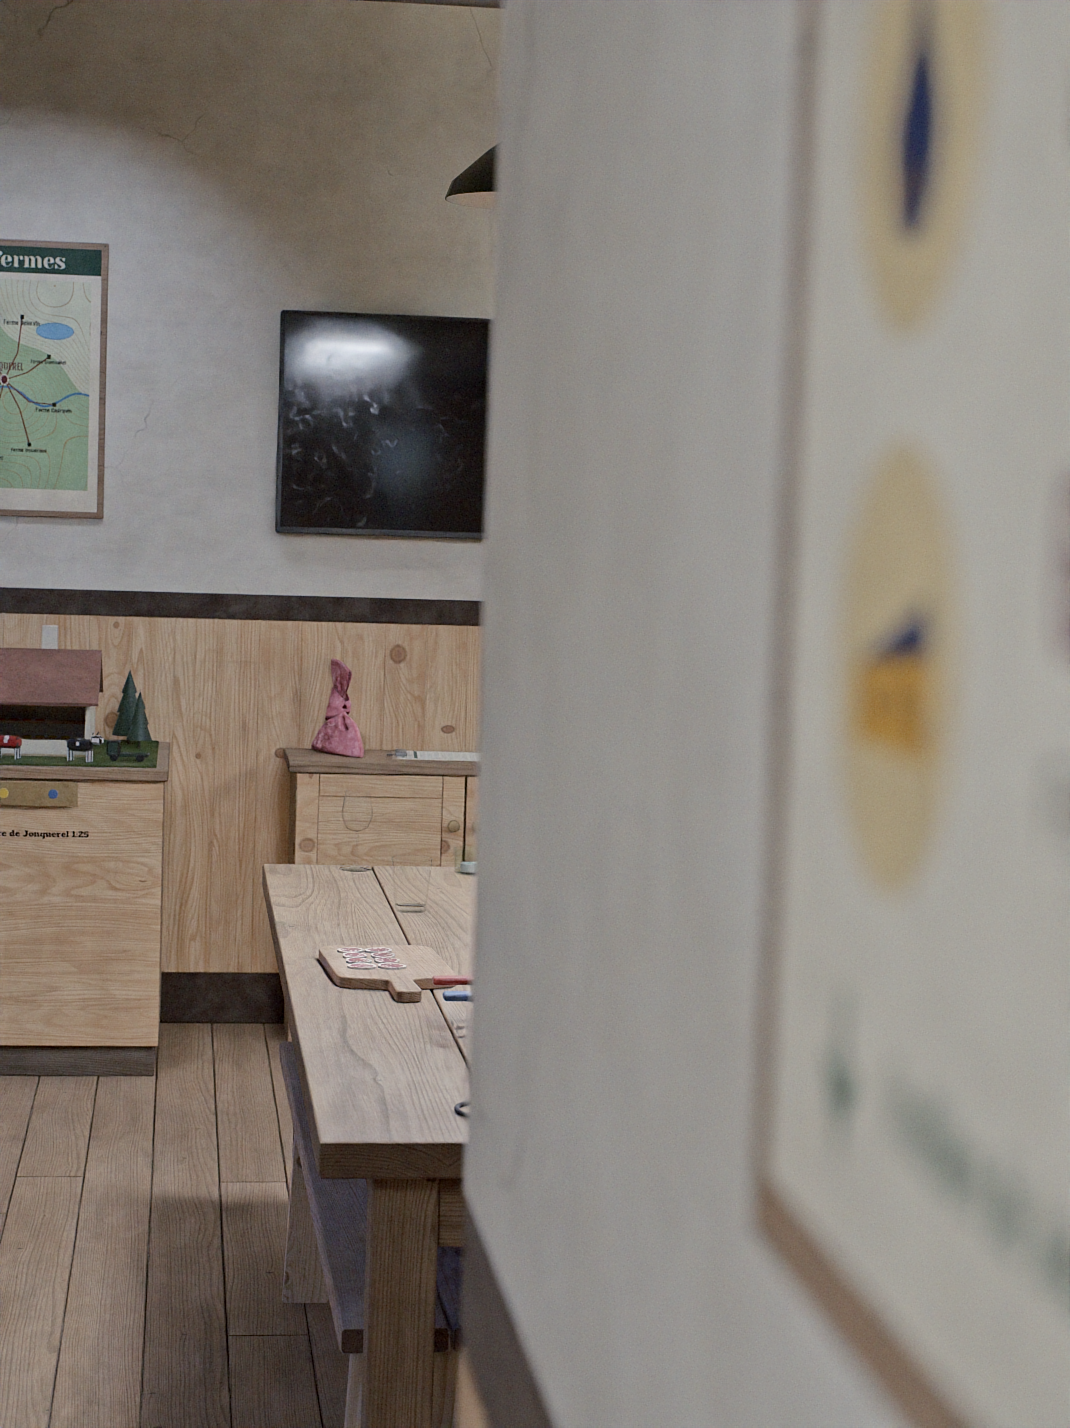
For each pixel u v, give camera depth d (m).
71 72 7.003
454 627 7.272
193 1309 4.764
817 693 0.471
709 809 0.645
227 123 7.068
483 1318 1.080
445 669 7.279
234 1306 4.791
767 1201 0.503
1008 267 0.367
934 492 0.400
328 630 7.226
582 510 0.861
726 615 0.630
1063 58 0.345
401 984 3.869
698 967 0.654
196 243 7.086
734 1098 0.609
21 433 7.054
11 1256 5.050
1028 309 0.357
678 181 0.705
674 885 0.688
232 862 7.249
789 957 0.488
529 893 0.969
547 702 0.933
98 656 6.812
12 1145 5.883
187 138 7.058
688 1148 0.662
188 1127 6.100
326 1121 3.098
